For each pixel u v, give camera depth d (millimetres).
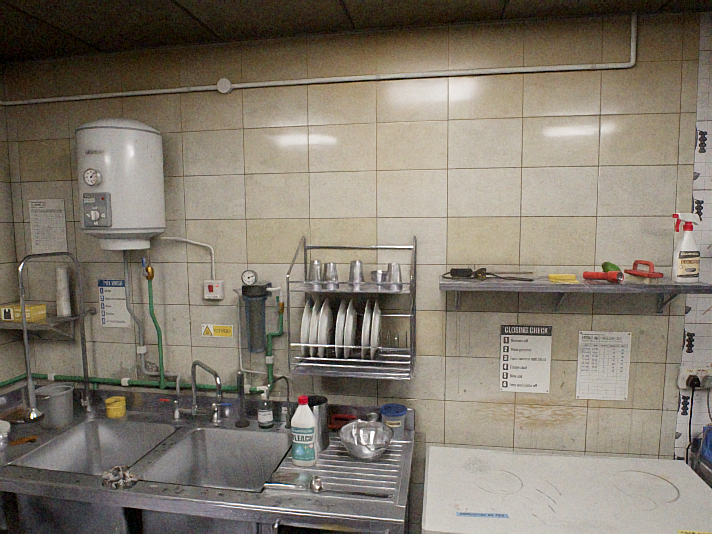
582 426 2029
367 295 2125
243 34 2030
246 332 2241
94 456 2262
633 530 1448
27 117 2315
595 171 1913
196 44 2123
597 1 1723
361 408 2150
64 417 2160
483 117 1963
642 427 1988
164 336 2315
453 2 1740
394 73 2001
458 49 1950
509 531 1461
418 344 2110
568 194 1940
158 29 1952
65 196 2325
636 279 1773
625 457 2013
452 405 2114
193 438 2135
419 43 1971
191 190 2211
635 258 1922
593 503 1597
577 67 1861
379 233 2086
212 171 2183
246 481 2151
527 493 1667
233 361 2268
